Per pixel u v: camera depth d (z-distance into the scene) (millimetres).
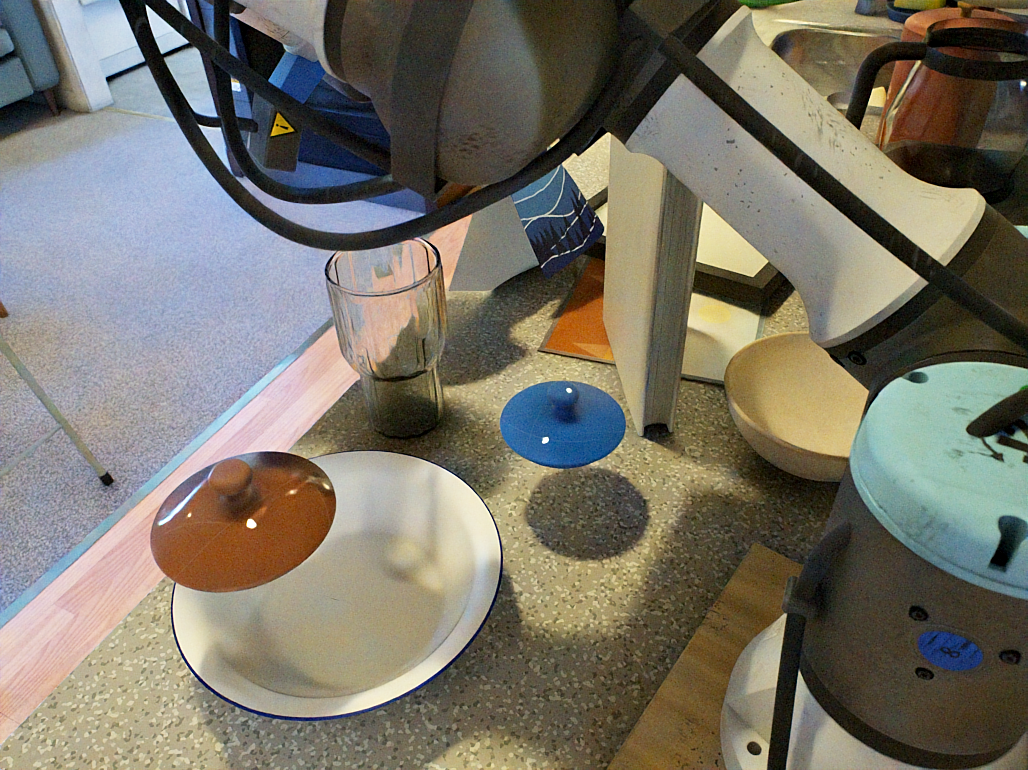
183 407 2055
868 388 365
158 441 1959
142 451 1934
